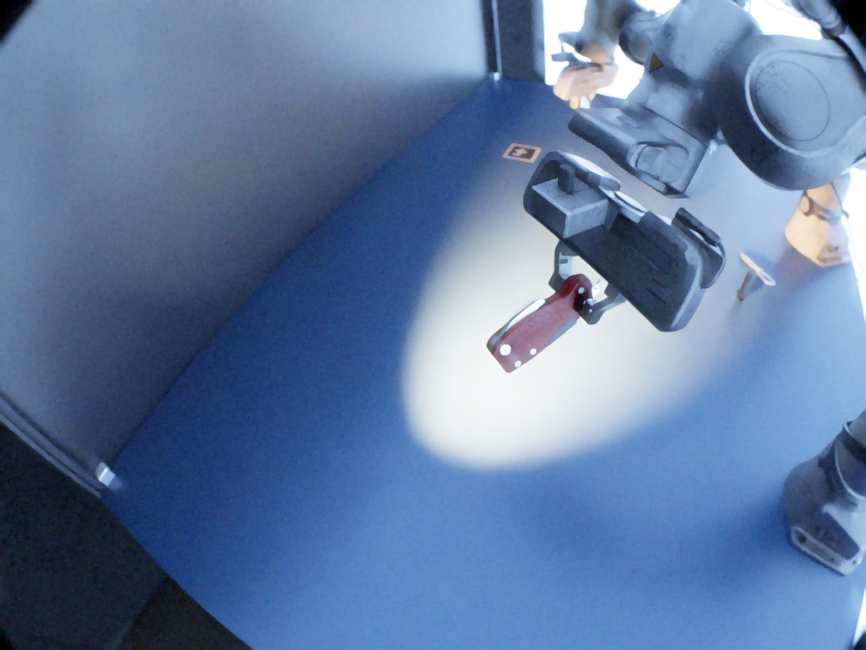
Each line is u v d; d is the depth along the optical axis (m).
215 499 0.662
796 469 0.539
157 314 0.747
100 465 0.685
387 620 0.528
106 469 0.680
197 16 0.570
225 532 0.625
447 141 1.271
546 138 1.233
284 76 0.805
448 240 0.979
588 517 0.585
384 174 1.189
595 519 0.581
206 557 0.598
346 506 0.640
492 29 1.430
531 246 0.939
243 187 0.833
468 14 1.292
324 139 0.983
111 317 0.656
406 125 1.242
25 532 0.799
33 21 0.323
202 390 0.805
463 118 1.366
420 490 0.645
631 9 0.692
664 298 0.335
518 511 0.606
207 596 0.557
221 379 0.816
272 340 0.861
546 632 0.493
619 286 0.369
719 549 0.513
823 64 0.150
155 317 0.744
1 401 0.459
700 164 0.304
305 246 1.031
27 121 0.398
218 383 0.811
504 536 0.586
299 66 0.826
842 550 0.424
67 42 0.394
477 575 0.556
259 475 0.684
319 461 0.691
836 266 0.807
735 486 0.566
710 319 0.765
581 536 0.569
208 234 0.798
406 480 0.657
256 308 0.923
